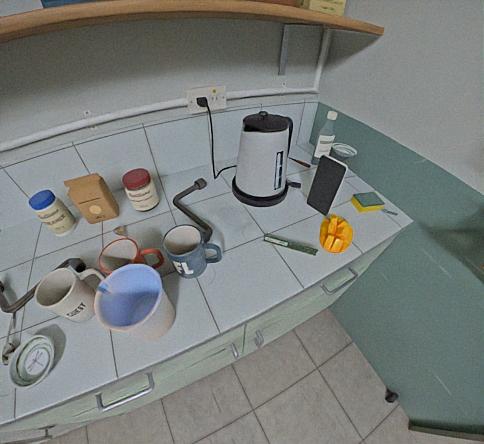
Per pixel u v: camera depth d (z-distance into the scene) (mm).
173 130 585
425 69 405
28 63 322
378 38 465
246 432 801
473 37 298
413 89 449
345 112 668
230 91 589
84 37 343
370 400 877
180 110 563
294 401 889
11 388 265
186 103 537
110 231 513
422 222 558
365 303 904
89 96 426
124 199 598
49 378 286
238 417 841
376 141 607
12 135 388
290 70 619
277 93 643
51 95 383
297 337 1097
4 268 419
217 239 507
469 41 307
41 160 452
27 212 515
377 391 903
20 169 436
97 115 456
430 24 352
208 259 437
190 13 292
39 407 256
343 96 648
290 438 786
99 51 375
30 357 296
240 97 618
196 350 425
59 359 308
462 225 456
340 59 595
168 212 565
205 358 537
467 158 400
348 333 1100
